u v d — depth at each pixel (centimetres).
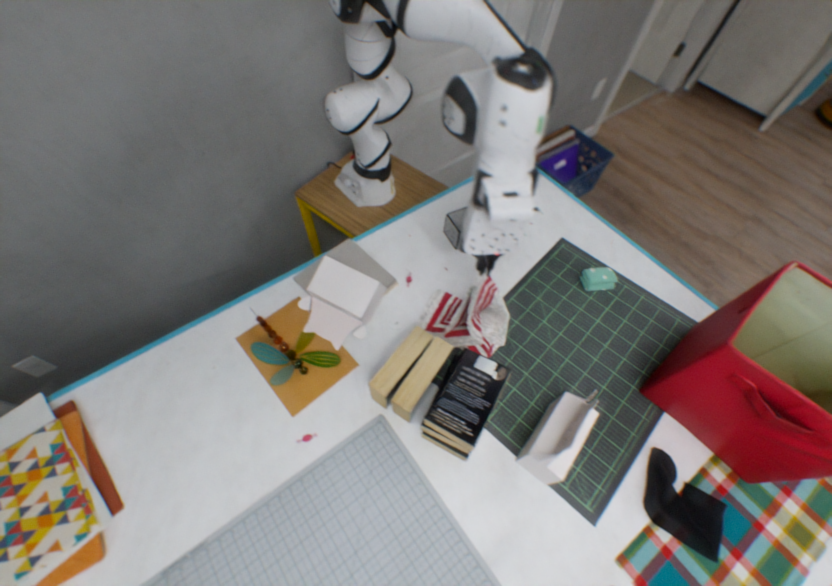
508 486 78.8
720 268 218.9
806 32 246.3
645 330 97.2
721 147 273.5
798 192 251.2
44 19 81.6
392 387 78.3
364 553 72.4
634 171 259.6
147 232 130.4
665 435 84.4
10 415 81.8
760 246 227.5
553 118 232.4
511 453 82.1
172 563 71.2
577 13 178.0
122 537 73.5
